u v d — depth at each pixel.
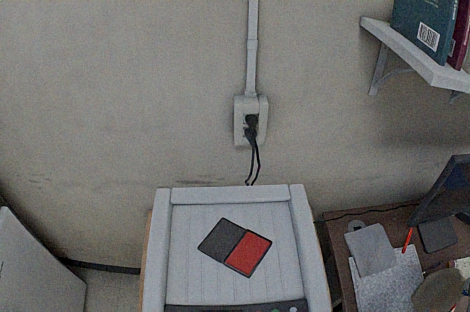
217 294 0.540
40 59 0.504
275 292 0.542
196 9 0.481
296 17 0.500
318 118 0.689
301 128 0.711
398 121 0.702
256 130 0.642
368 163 0.824
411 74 0.587
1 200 0.916
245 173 0.822
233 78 0.601
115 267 1.350
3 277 0.585
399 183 0.920
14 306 0.584
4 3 0.359
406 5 0.372
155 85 0.600
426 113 0.680
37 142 0.688
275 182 0.859
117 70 0.562
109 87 0.591
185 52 0.549
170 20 0.493
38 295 0.783
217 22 0.505
